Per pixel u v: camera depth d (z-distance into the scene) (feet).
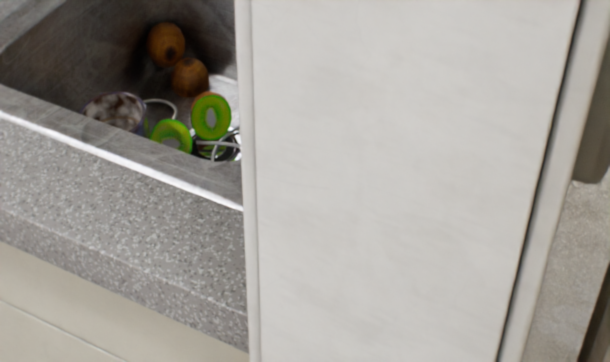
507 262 1.239
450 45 1.085
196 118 3.230
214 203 2.194
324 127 1.266
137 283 2.053
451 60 1.097
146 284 2.036
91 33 3.173
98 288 2.408
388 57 1.141
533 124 1.090
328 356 1.574
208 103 3.222
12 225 2.187
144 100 3.489
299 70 1.228
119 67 3.396
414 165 1.223
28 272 2.553
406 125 1.190
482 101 1.108
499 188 1.173
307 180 1.345
